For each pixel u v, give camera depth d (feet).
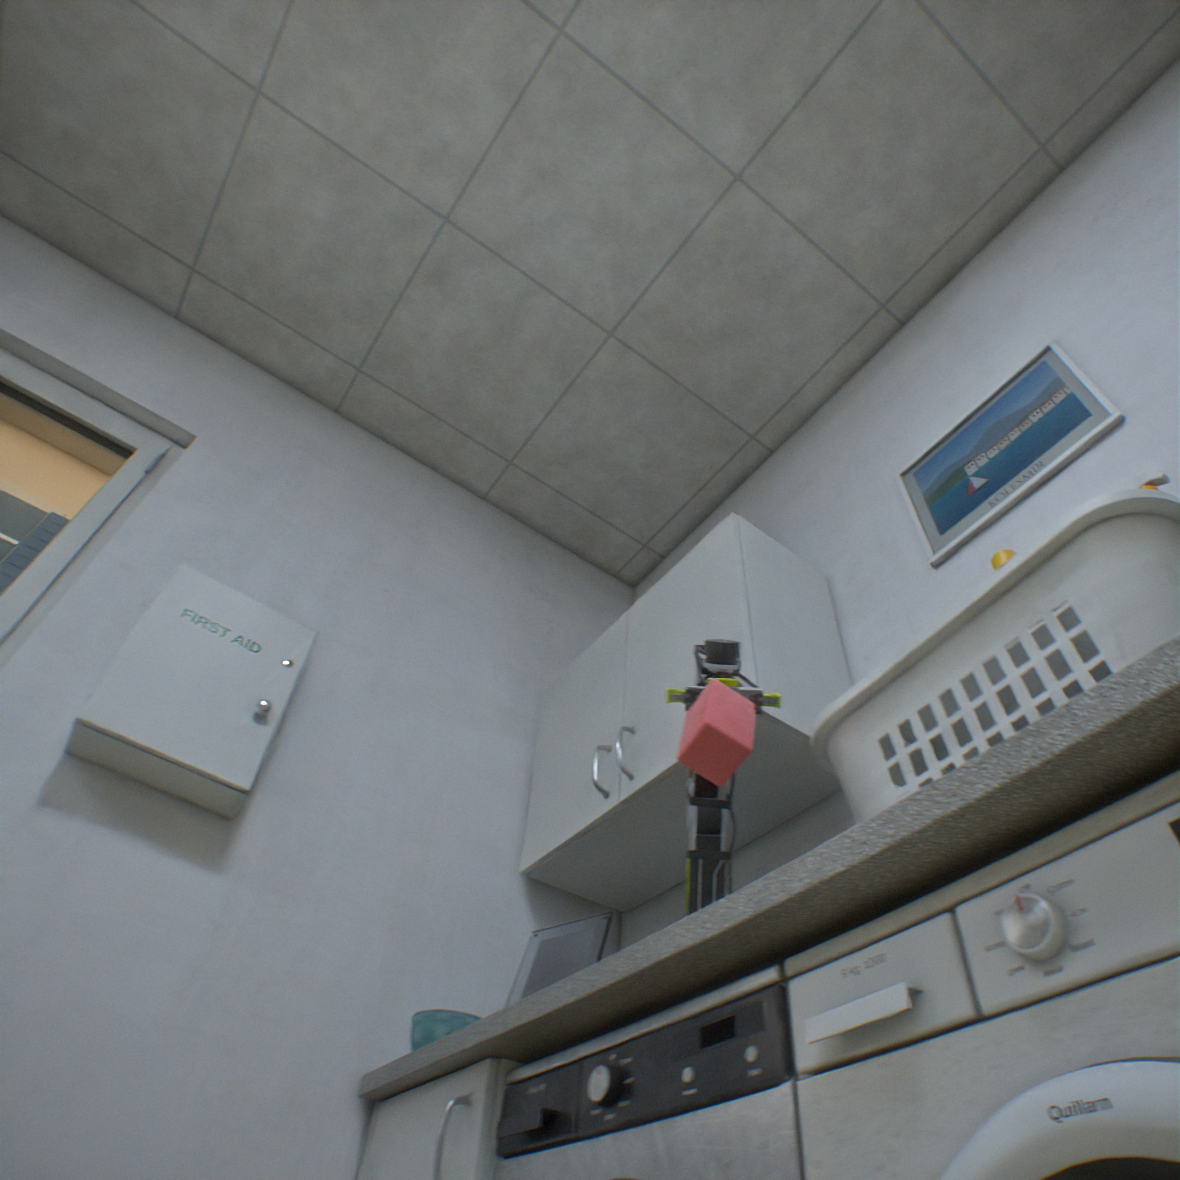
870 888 2.437
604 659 6.950
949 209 6.800
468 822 6.416
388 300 7.610
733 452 8.682
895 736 3.065
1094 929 1.838
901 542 6.090
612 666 6.739
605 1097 2.949
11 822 4.321
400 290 7.538
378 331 7.838
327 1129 4.389
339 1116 4.471
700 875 4.405
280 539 6.951
